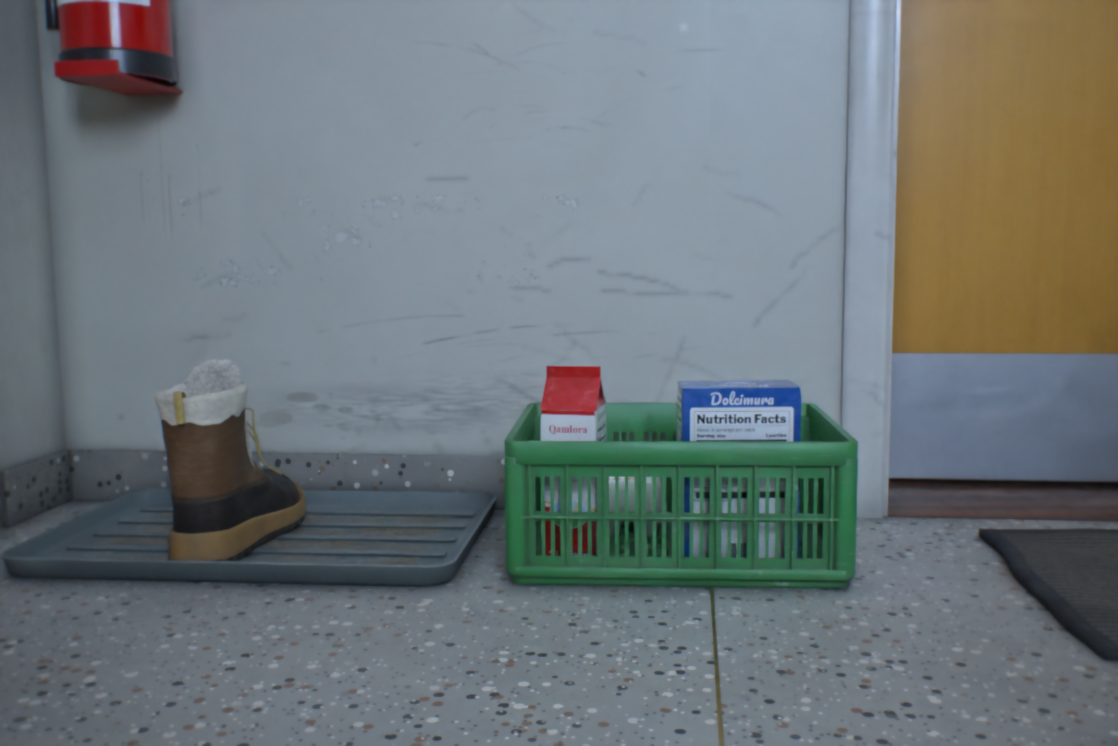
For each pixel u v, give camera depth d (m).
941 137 1.588
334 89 1.528
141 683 0.951
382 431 1.581
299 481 1.594
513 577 1.219
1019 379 1.615
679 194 1.486
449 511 1.534
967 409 1.629
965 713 0.874
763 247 1.480
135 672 0.976
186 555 1.246
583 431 1.231
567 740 0.834
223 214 1.571
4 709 0.900
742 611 1.121
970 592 1.173
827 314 1.480
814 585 1.190
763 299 1.489
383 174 1.534
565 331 1.529
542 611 1.127
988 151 1.582
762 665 0.977
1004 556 1.286
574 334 1.528
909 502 1.539
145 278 1.598
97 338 1.619
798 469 1.176
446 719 0.873
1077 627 1.035
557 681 0.946
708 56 1.459
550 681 0.946
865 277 1.454
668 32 1.461
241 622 1.103
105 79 1.415
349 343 1.571
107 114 1.575
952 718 0.865
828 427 1.299
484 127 1.508
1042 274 1.594
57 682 0.955
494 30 1.490
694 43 1.459
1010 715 0.869
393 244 1.545
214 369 1.329
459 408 1.562
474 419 1.561
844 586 1.190
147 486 1.625
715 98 1.464
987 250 1.599
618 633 1.061
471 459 1.557
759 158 1.466
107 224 1.596
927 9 1.569
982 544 1.358
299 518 1.449
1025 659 0.985
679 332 1.509
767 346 1.496
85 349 1.624
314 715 0.883
